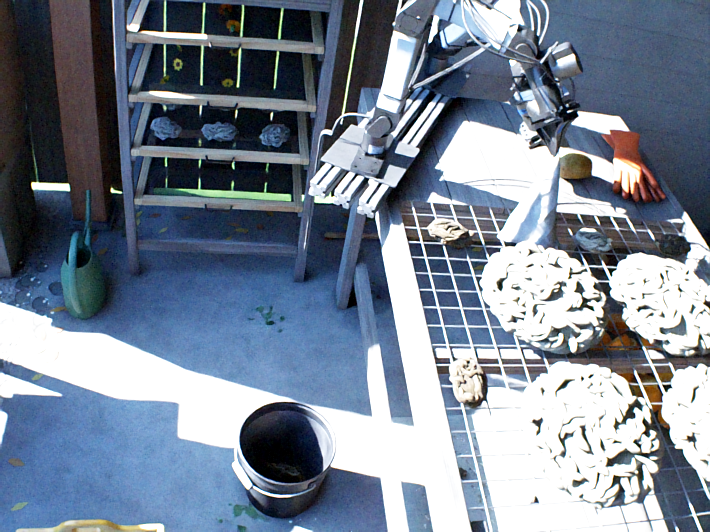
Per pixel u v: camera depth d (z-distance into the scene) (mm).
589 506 2088
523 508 2053
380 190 1621
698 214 3239
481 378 1271
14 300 2351
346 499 2003
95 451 1982
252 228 2826
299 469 2017
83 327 2318
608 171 1939
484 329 2602
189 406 2158
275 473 1950
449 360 1345
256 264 2676
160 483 1944
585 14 2465
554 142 1487
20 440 1958
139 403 2134
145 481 1940
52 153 2701
